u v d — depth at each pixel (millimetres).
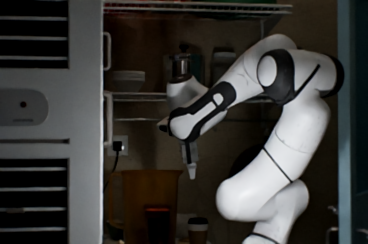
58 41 1479
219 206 1724
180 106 1952
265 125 3003
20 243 1590
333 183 3083
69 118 1440
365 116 2349
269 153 1674
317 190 3071
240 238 3014
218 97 1820
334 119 3091
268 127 3046
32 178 1548
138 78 2726
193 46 3006
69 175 1438
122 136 2941
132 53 2966
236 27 3036
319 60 1652
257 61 1739
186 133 1916
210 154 3005
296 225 3053
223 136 3015
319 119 1610
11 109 1419
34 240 1472
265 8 2934
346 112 2114
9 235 1529
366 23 2380
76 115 1442
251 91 1800
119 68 2957
